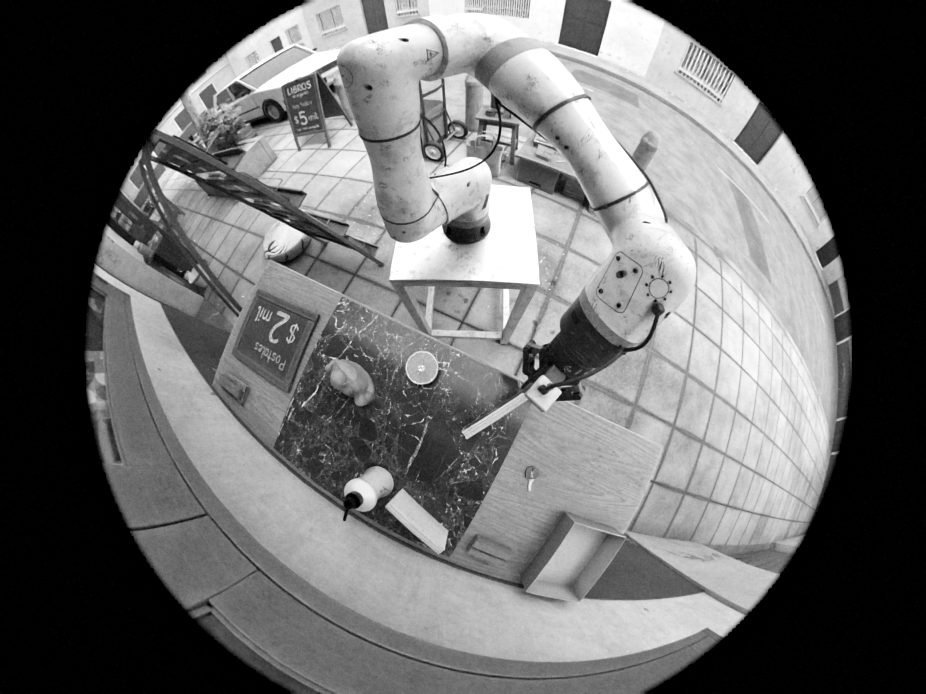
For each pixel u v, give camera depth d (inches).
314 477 20.85
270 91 61.83
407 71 7.22
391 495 20.68
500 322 59.78
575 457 21.36
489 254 29.88
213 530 3.28
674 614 11.34
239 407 22.24
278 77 61.83
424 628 9.71
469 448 21.61
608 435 21.69
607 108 86.70
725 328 59.52
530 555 19.33
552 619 13.29
